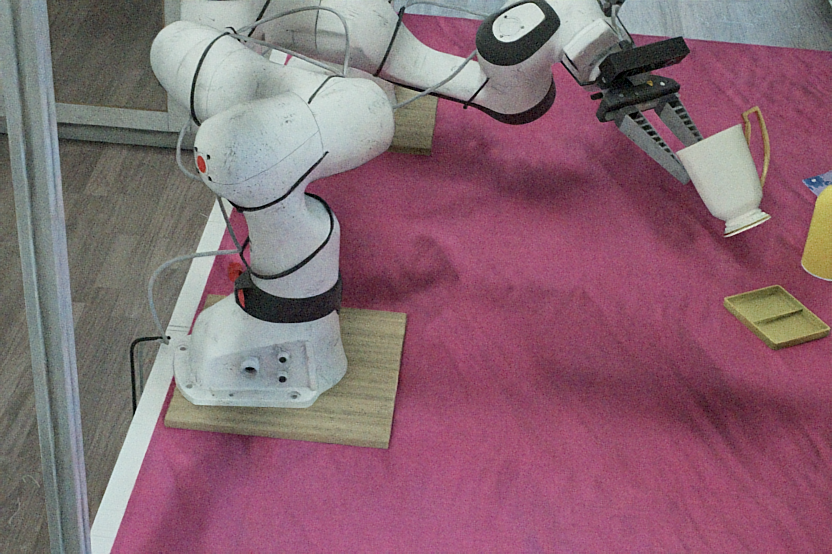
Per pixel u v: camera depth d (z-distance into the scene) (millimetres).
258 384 1843
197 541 1648
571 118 2572
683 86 2708
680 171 1816
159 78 1870
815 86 2743
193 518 1679
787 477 1804
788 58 2841
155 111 3734
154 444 1781
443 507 1720
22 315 3179
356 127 1708
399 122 2489
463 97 2031
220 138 1636
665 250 2226
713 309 2101
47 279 1200
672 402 1915
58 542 1365
